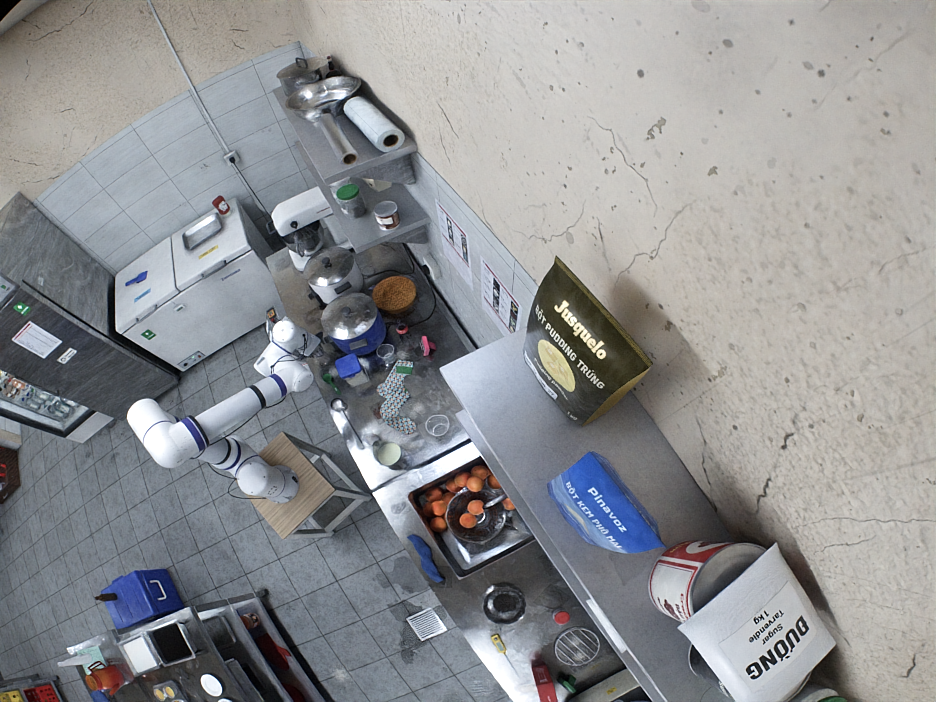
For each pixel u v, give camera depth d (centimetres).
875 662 36.0
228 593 218.7
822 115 18.7
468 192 90.1
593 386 55.2
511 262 92.0
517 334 78.7
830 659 47.8
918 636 27.3
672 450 71.9
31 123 76.8
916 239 17.9
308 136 101.7
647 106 33.2
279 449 187.6
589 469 48.3
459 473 182.6
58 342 148.5
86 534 220.6
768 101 21.9
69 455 241.7
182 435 105.9
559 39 34.7
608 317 48.7
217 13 101.6
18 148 81.0
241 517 236.8
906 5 6.3
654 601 61.6
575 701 132.5
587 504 50.2
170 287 196.4
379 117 92.5
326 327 167.8
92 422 234.5
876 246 21.6
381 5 58.8
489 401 74.3
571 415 69.5
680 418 64.9
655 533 46.0
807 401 37.5
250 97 166.3
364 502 244.0
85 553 214.9
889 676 32.8
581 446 71.9
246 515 237.5
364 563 231.5
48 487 229.7
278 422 259.1
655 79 29.6
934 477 23.8
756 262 34.7
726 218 34.8
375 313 170.6
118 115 117.9
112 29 69.4
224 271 212.4
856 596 38.7
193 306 219.0
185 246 202.8
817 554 45.1
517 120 54.5
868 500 33.3
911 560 28.2
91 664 119.1
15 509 216.9
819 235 26.3
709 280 42.5
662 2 21.3
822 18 12.1
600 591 63.6
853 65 13.3
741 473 55.8
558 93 42.6
